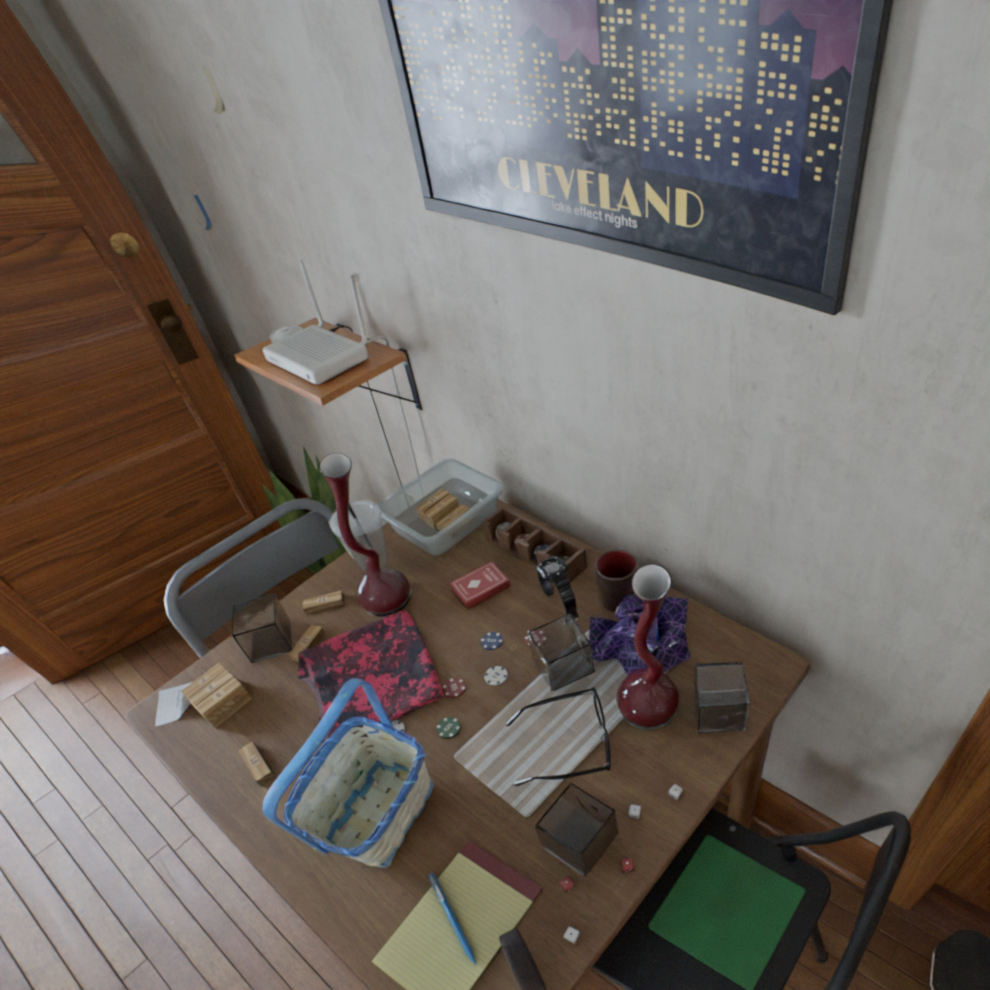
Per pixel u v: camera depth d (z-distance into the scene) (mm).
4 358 1533
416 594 1275
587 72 769
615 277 967
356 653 1164
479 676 1148
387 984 812
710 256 838
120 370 1698
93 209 1503
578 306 1044
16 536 1723
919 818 1314
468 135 933
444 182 1019
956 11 554
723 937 1121
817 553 1073
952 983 1349
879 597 1051
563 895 899
